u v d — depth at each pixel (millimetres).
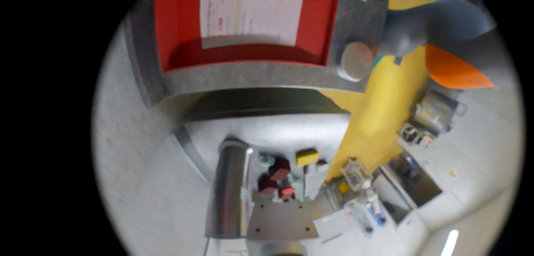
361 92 306
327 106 391
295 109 331
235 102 322
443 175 1762
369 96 1542
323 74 239
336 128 394
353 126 1841
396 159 4691
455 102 1172
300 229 117
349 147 2214
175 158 206
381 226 2073
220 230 118
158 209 102
